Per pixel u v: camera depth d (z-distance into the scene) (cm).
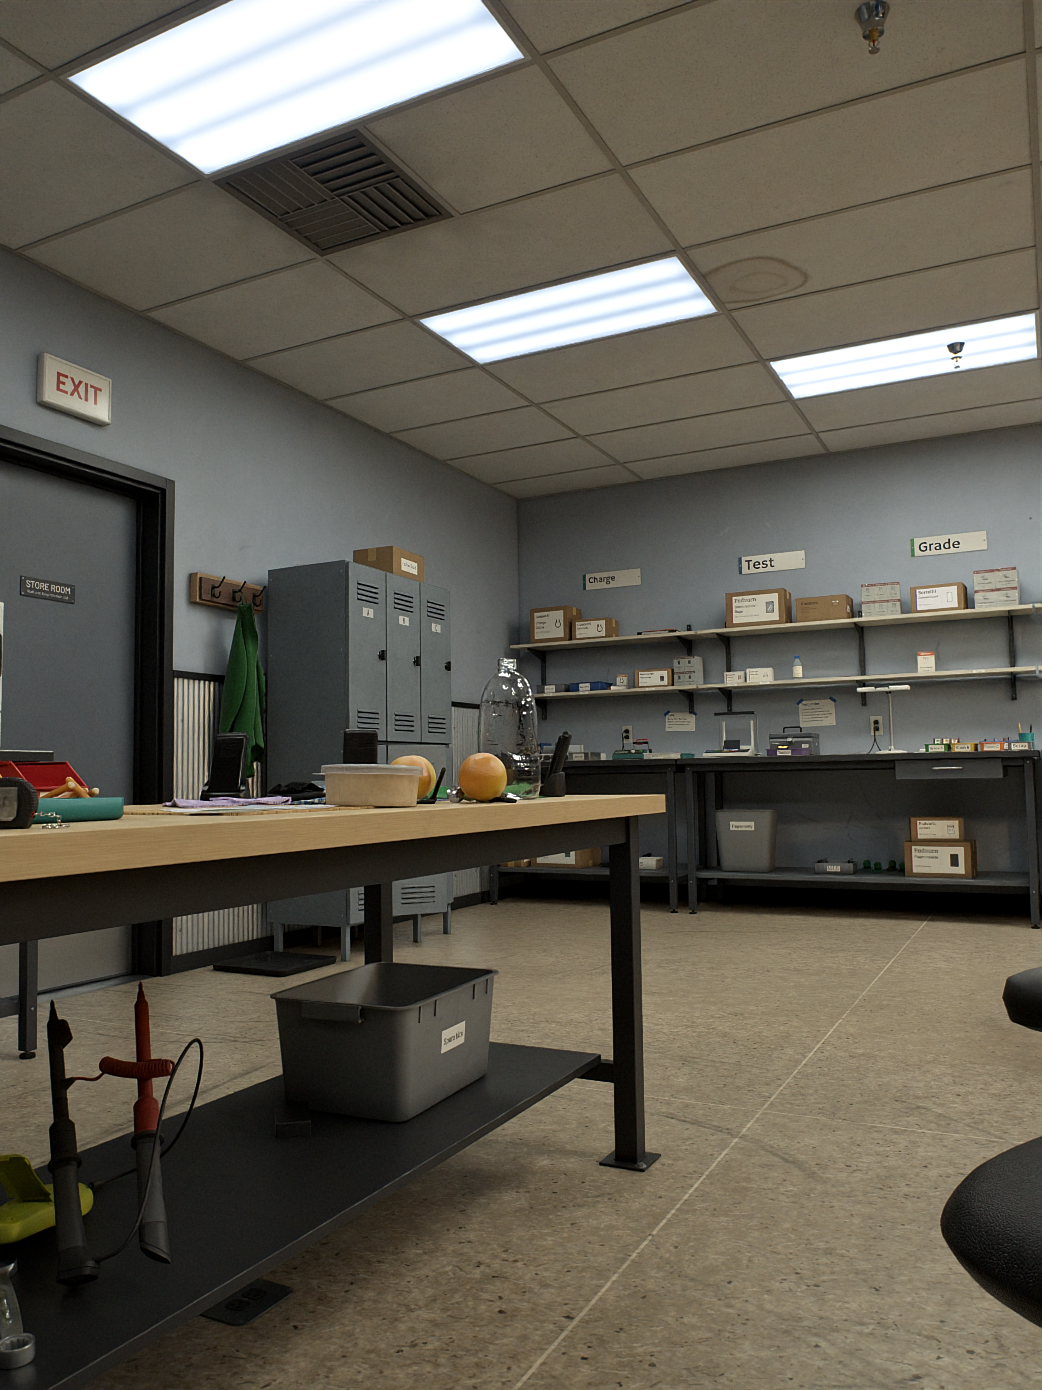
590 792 712.5
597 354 494.1
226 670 468.0
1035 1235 65.5
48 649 407.2
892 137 325.4
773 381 530.8
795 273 415.5
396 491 612.3
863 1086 266.4
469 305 439.3
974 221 376.3
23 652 397.1
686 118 315.3
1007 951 460.5
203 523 470.7
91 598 426.8
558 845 190.4
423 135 322.1
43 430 396.6
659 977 416.9
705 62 290.1
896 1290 160.1
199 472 469.9
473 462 661.4
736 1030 328.0
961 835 562.9
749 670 642.2
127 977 428.7
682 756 641.6
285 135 320.2
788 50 285.3
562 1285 164.1
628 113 312.6
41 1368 102.8
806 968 430.3
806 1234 180.8
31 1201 134.6
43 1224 129.1
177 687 449.4
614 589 713.0
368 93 301.0
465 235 383.1
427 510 641.9
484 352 489.2
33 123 311.3
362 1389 136.2
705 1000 372.7
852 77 296.7
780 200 361.7
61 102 301.9
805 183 351.2
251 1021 349.9
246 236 380.6
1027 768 530.0
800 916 587.6
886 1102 252.9
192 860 103.6
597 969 436.5
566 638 697.3
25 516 400.4
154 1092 270.1
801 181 349.9
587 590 722.2
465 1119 179.1
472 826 153.0
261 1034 331.7
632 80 297.5
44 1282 121.0
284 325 456.8
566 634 697.5
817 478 654.2
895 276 417.4
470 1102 188.6
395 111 309.2
